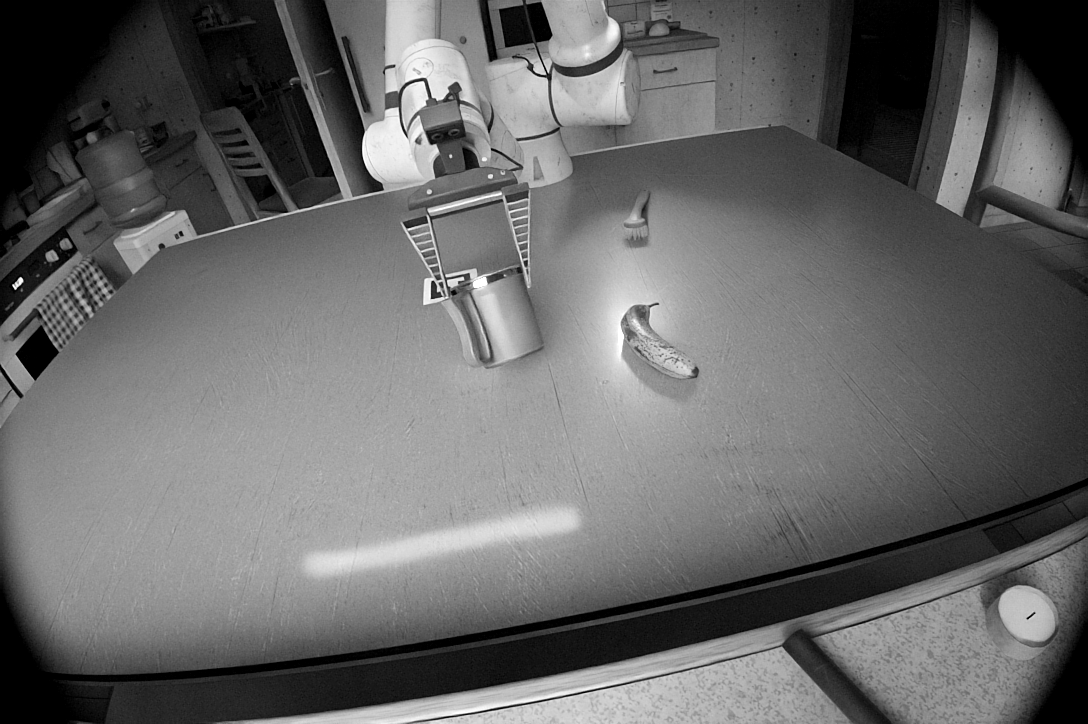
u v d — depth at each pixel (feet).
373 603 1.509
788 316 2.310
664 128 7.655
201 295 3.497
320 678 3.019
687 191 3.606
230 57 13.598
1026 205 5.446
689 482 1.689
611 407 2.016
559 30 3.100
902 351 2.023
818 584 3.049
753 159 3.973
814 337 2.170
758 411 1.888
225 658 1.415
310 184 8.681
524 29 7.028
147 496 1.991
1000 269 2.385
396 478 1.887
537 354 2.355
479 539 1.635
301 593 1.563
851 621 0.835
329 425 2.175
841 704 0.712
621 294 2.653
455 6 6.099
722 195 3.474
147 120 7.873
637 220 3.048
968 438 1.640
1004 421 1.666
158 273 4.048
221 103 8.433
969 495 1.477
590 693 0.815
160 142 7.393
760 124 9.629
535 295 2.770
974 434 1.648
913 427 1.718
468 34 6.342
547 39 7.159
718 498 1.626
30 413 2.677
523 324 1.847
